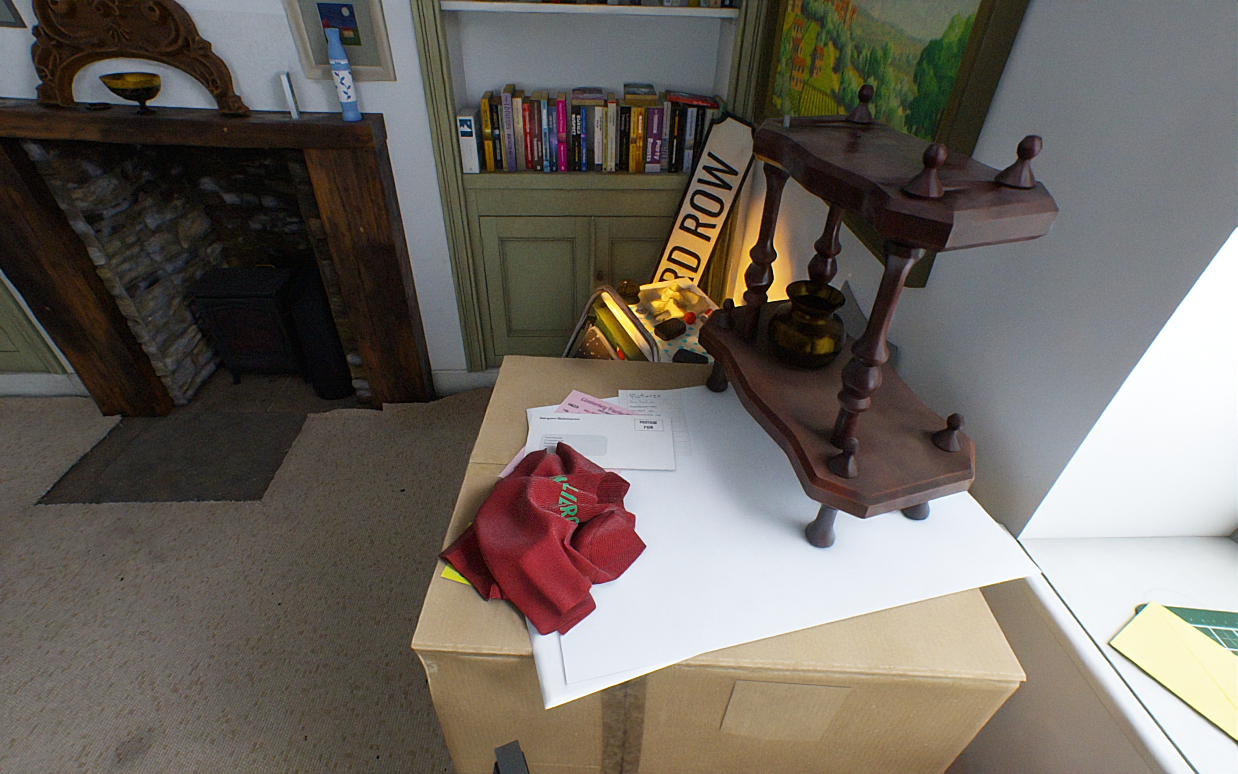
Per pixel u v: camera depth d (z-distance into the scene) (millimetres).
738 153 1888
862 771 713
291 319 2326
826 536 677
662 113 1875
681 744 688
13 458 2074
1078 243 676
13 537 1812
